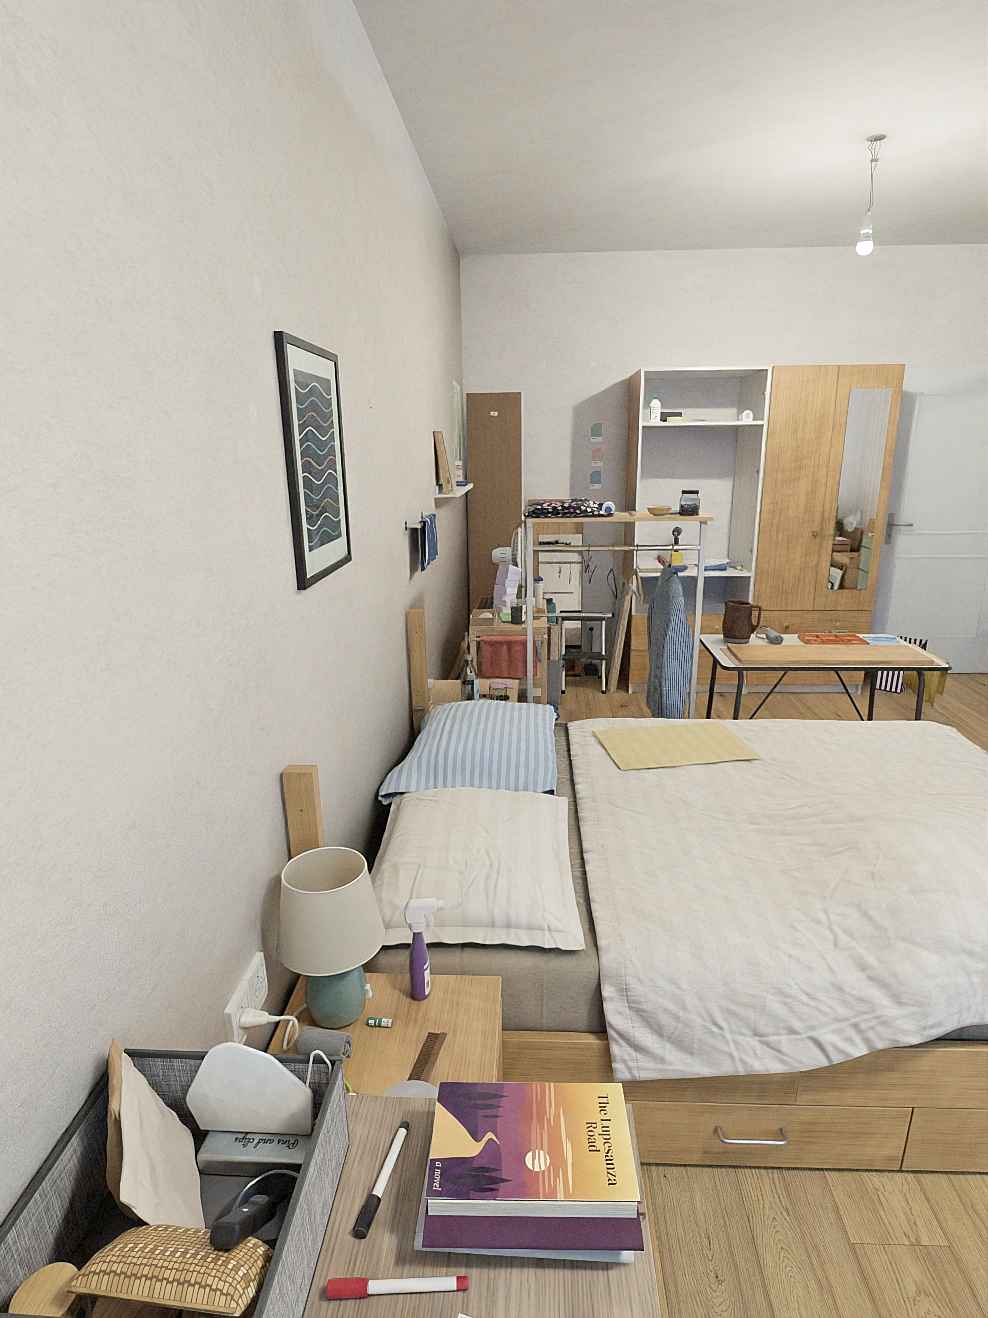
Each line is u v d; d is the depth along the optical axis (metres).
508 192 3.500
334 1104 0.821
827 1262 1.464
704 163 3.159
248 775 1.274
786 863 1.773
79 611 0.802
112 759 0.865
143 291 0.928
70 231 0.781
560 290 4.694
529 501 5.055
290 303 1.482
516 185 3.406
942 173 3.291
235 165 1.208
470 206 3.699
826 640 3.195
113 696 0.867
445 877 1.657
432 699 3.131
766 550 4.505
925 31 2.133
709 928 1.588
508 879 1.663
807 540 4.475
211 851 1.129
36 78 0.724
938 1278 1.430
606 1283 0.731
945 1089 1.554
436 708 2.832
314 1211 0.744
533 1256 0.750
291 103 1.479
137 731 0.919
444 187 3.419
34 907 0.729
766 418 4.303
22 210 0.707
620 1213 0.746
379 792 2.237
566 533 5.083
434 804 1.960
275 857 1.406
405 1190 0.828
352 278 1.976
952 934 1.422
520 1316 0.704
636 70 2.356
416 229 3.010
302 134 1.550
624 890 1.737
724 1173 1.651
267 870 1.364
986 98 2.559
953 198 3.636
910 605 5.022
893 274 4.569
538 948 1.592
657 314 4.706
